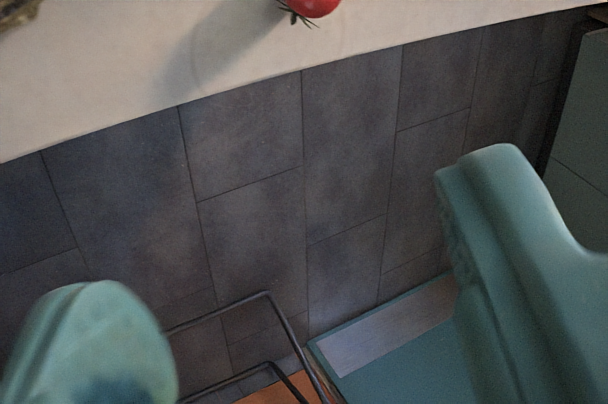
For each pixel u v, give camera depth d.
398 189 1.595
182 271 1.337
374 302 1.920
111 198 1.103
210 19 0.209
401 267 1.872
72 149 0.990
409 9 0.257
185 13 0.202
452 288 1.981
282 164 1.299
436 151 1.583
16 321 1.150
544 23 1.498
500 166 0.052
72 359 0.061
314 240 1.532
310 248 1.544
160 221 1.208
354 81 1.259
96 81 0.199
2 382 0.056
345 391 1.663
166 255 1.278
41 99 0.191
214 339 1.569
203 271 1.375
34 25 0.174
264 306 1.596
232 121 1.150
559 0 0.313
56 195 1.028
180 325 1.439
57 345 0.060
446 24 0.276
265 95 1.154
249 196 1.305
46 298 0.068
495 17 0.292
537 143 1.881
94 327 0.068
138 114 0.218
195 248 1.314
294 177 1.345
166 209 1.197
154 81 0.213
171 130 1.085
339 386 1.678
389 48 1.252
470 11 0.279
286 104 1.198
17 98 0.186
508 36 1.448
